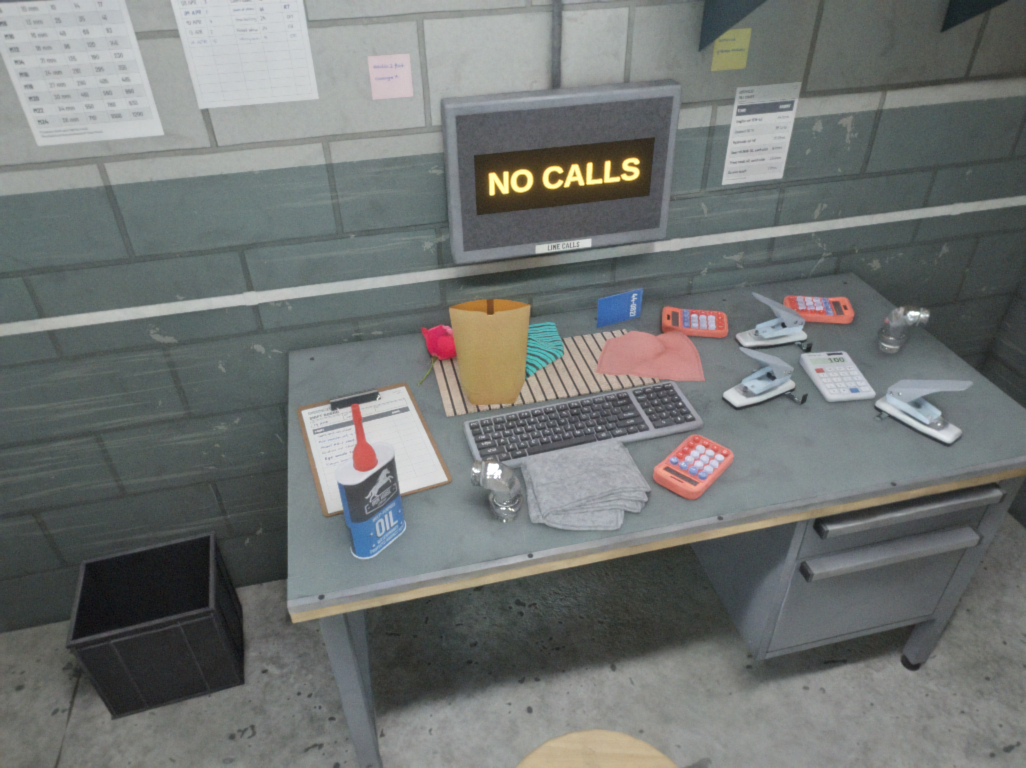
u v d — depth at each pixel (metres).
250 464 1.827
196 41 1.279
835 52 1.559
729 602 1.692
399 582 1.151
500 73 1.427
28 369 1.553
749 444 1.392
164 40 1.268
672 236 1.728
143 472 1.768
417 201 1.537
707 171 1.651
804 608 1.530
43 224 1.394
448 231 1.591
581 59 1.447
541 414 1.438
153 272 1.495
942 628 1.733
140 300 1.522
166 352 1.602
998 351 2.182
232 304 1.569
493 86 1.438
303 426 1.451
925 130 1.720
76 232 1.416
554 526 1.218
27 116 1.285
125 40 1.254
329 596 1.132
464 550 1.201
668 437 1.412
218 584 1.782
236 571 2.024
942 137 1.742
